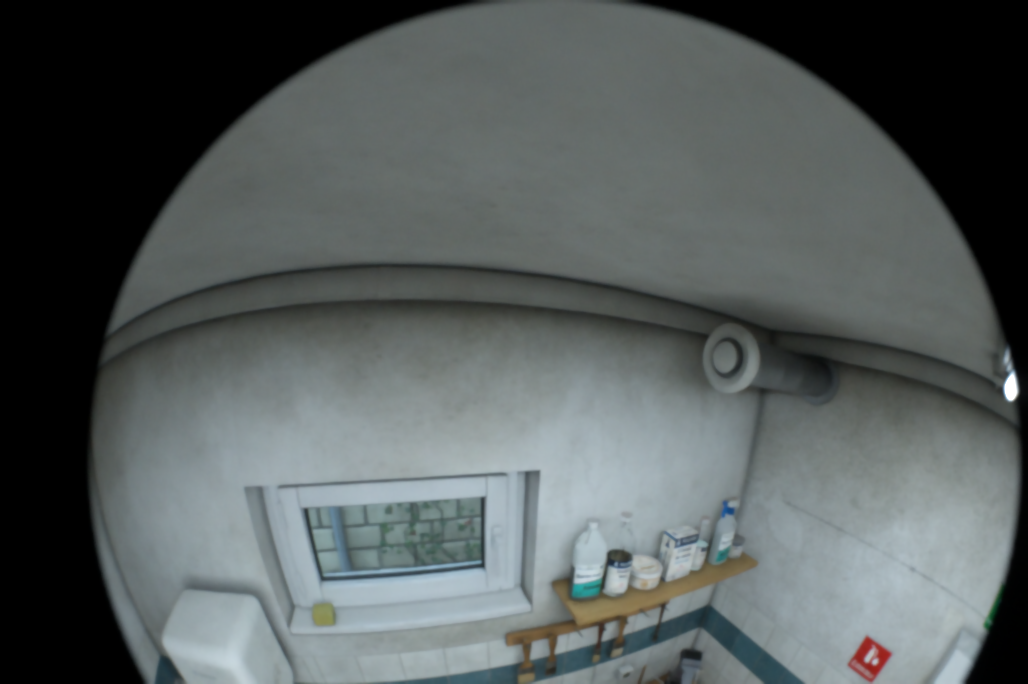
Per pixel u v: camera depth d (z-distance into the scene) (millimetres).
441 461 862
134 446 451
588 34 73
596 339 921
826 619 952
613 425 1021
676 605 1421
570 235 473
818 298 530
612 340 940
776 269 448
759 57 51
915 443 670
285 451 697
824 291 473
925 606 570
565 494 1028
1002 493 302
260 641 637
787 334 1059
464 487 987
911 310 342
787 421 1147
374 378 741
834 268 349
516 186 307
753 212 280
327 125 131
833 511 972
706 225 353
